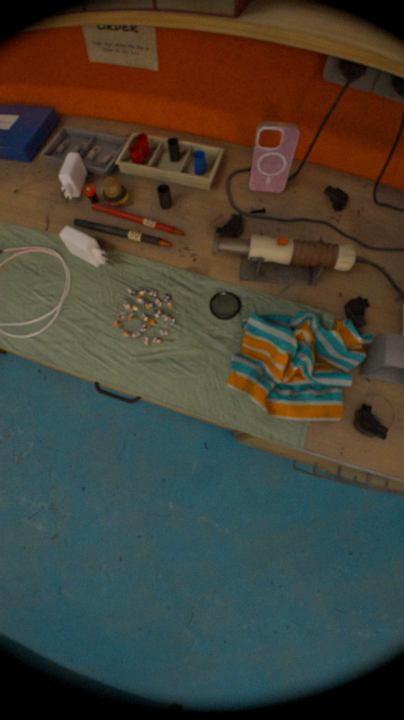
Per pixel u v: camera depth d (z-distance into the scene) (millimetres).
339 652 1063
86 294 571
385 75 422
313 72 499
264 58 503
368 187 643
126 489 1279
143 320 553
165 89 619
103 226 600
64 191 595
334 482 1275
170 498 1267
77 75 633
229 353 533
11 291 576
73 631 1104
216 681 1041
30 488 1280
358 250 594
